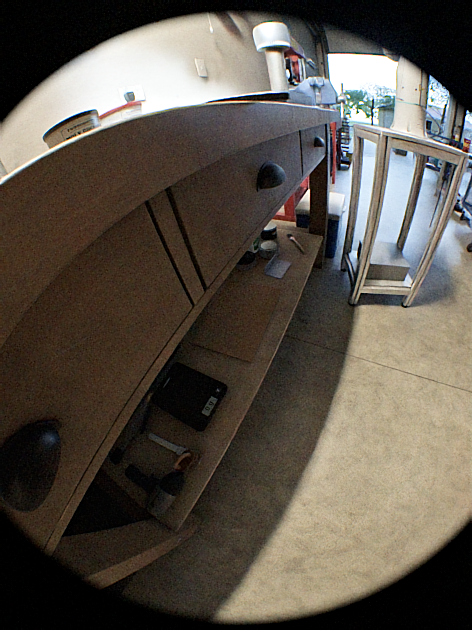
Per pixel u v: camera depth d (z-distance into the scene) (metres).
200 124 0.097
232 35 0.601
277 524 0.530
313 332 1.007
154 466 0.528
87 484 0.145
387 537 0.388
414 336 0.872
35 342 0.097
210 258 0.252
